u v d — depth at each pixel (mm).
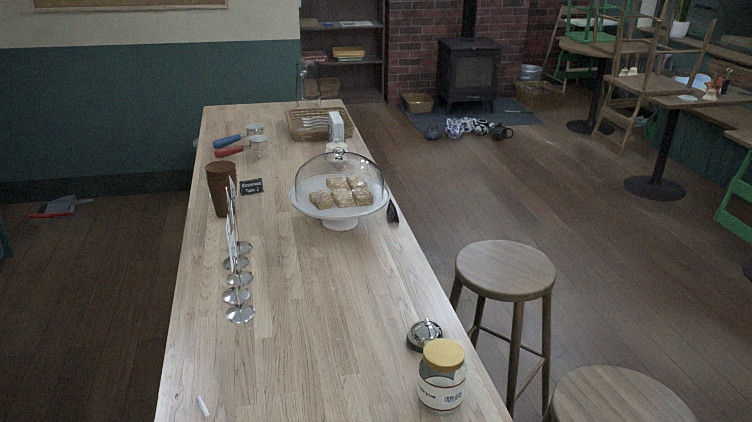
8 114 3556
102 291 2971
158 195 3949
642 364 2540
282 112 2685
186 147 3882
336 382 1174
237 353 1246
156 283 3039
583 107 5787
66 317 2783
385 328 1325
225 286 1463
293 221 1766
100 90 3603
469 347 1271
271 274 1513
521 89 5817
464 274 1861
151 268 3162
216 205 1759
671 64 5009
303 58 5488
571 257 3309
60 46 3442
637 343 2662
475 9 5260
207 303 1400
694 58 4811
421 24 5505
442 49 5416
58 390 2368
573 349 2621
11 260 3217
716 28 4747
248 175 2061
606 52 4601
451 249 3371
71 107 3614
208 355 1240
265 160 2182
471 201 3921
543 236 3516
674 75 4017
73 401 2316
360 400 1132
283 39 3690
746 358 2581
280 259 1577
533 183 4187
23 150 3673
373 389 1158
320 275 1511
